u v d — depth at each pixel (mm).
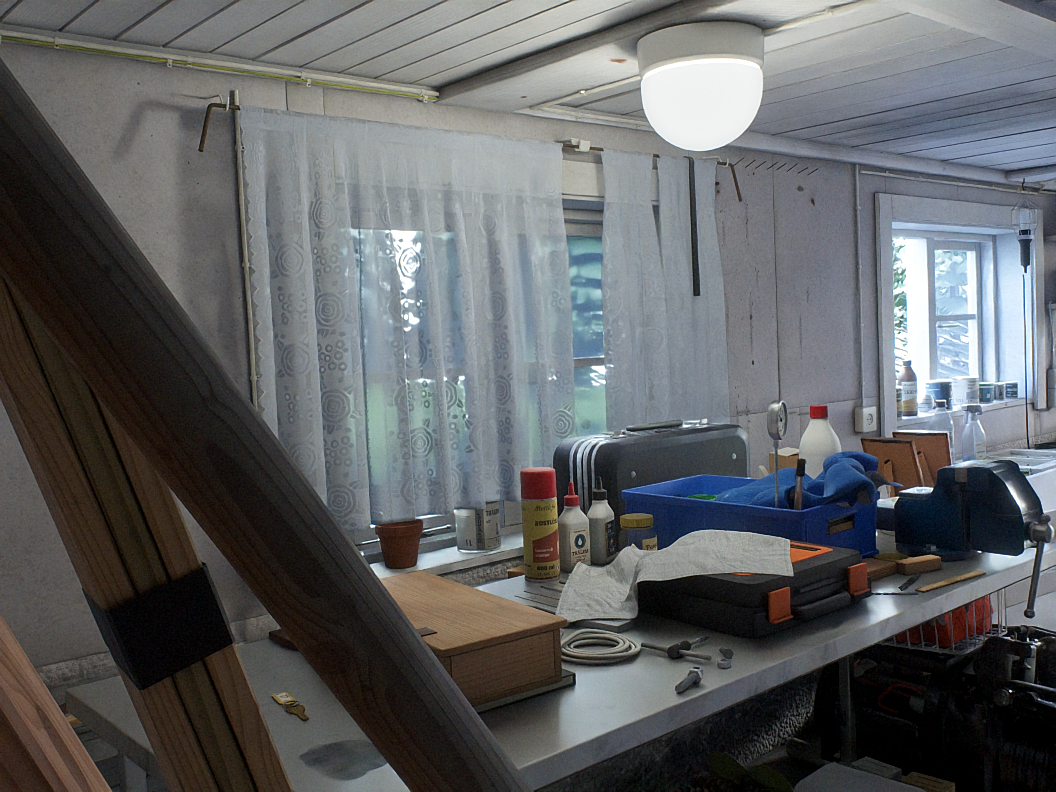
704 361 2855
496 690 1223
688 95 1819
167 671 374
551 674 1269
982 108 2869
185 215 1974
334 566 272
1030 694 2168
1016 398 4400
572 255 2955
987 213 4105
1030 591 1788
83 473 361
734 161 3074
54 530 1825
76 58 1839
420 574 1557
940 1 1781
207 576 381
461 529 2501
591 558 1968
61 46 1801
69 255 233
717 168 3022
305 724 1214
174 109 1958
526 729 1169
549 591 1784
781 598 1467
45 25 1766
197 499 258
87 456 361
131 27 1800
